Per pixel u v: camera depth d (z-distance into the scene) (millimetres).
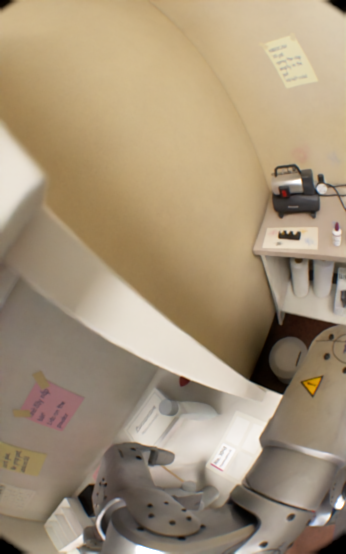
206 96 428
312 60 193
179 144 380
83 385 273
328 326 825
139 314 60
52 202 229
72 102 206
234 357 692
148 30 239
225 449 205
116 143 281
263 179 739
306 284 846
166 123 346
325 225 478
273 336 1046
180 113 369
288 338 725
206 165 451
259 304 804
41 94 164
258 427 203
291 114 434
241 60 350
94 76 213
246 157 612
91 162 258
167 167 365
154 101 314
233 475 166
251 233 665
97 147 259
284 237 563
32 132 179
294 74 288
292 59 239
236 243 588
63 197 239
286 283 996
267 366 955
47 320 230
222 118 491
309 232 511
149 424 279
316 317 796
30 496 133
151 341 65
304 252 490
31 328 213
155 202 356
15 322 196
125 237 322
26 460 168
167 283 401
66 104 201
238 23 205
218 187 494
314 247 471
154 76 298
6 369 181
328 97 274
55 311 239
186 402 233
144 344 63
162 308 399
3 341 181
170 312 416
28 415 195
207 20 234
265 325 925
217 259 519
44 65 139
